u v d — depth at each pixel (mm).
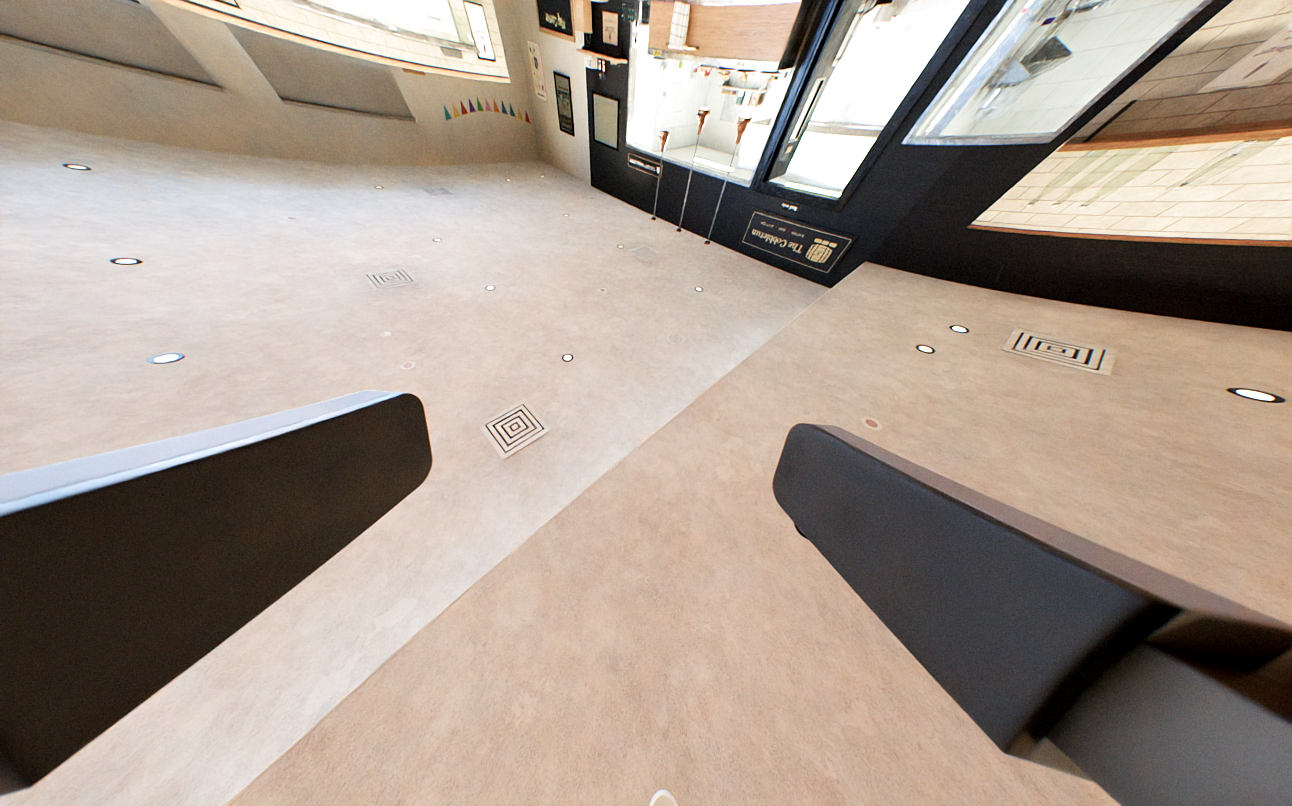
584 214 5511
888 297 3234
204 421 2216
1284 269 2735
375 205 4770
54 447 2086
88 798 1341
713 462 1777
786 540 1514
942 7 5356
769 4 3313
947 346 2694
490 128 6575
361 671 1450
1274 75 2509
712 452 1824
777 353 2528
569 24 5302
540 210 5445
